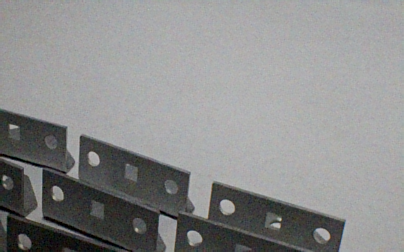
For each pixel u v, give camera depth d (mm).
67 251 527
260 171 629
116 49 822
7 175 551
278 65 803
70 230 553
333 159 649
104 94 733
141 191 572
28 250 498
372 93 757
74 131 672
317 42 858
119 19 893
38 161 616
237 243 493
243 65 800
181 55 815
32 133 607
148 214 508
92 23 880
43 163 615
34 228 488
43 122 598
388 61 822
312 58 821
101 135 668
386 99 747
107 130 676
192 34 864
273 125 695
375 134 688
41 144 607
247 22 900
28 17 888
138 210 511
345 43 859
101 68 781
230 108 719
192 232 557
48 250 491
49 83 748
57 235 483
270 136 678
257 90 753
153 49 825
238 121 699
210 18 906
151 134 673
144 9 923
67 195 539
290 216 518
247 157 647
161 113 706
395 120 711
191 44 840
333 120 707
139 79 763
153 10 921
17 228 494
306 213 512
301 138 677
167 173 554
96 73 771
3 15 890
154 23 887
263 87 759
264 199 522
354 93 755
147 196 571
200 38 855
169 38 852
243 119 702
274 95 745
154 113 705
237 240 493
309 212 511
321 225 511
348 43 859
